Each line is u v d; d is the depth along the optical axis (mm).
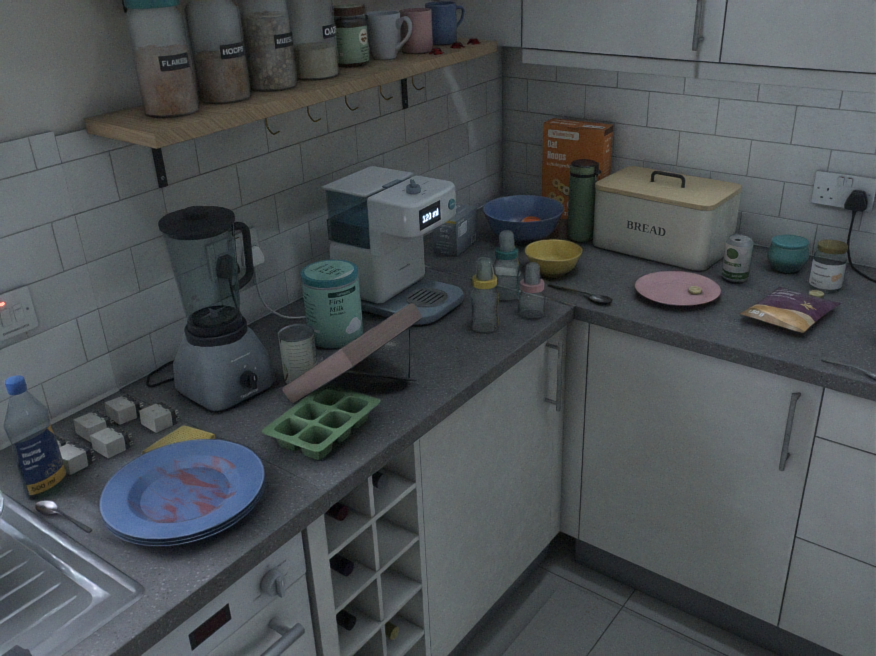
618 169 2562
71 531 1414
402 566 1933
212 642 1378
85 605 1271
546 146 2571
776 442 1953
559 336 2166
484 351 1906
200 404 1730
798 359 1825
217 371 1686
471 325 2022
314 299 1888
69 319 1685
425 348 1929
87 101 1613
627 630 2353
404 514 1852
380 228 1954
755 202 2350
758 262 2288
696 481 2130
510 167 2795
